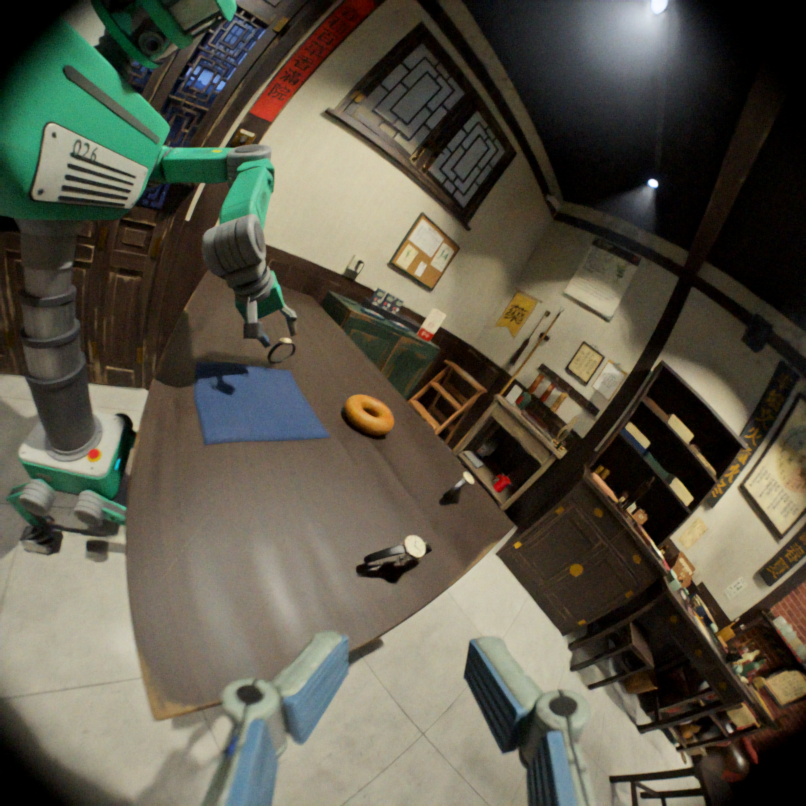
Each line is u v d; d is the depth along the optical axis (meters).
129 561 0.092
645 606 0.622
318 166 0.760
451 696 0.529
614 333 1.428
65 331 0.173
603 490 1.077
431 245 1.402
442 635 0.808
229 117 0.366
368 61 0.369
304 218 0.933
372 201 1.031
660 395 1.129
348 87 0.467
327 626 0.156
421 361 1.560
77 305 0.426
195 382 0.294
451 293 1.805
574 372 1.682
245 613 0.128
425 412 2.268
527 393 1.848
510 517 1.966
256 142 0.525
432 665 0.654
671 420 0.961
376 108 0.619
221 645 0.094
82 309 0.456
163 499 0.154
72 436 0.241
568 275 1.686
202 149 0.230
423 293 1.671
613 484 1.356
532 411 1.942
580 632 1.011
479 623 0.928
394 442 0.480
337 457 0.358
